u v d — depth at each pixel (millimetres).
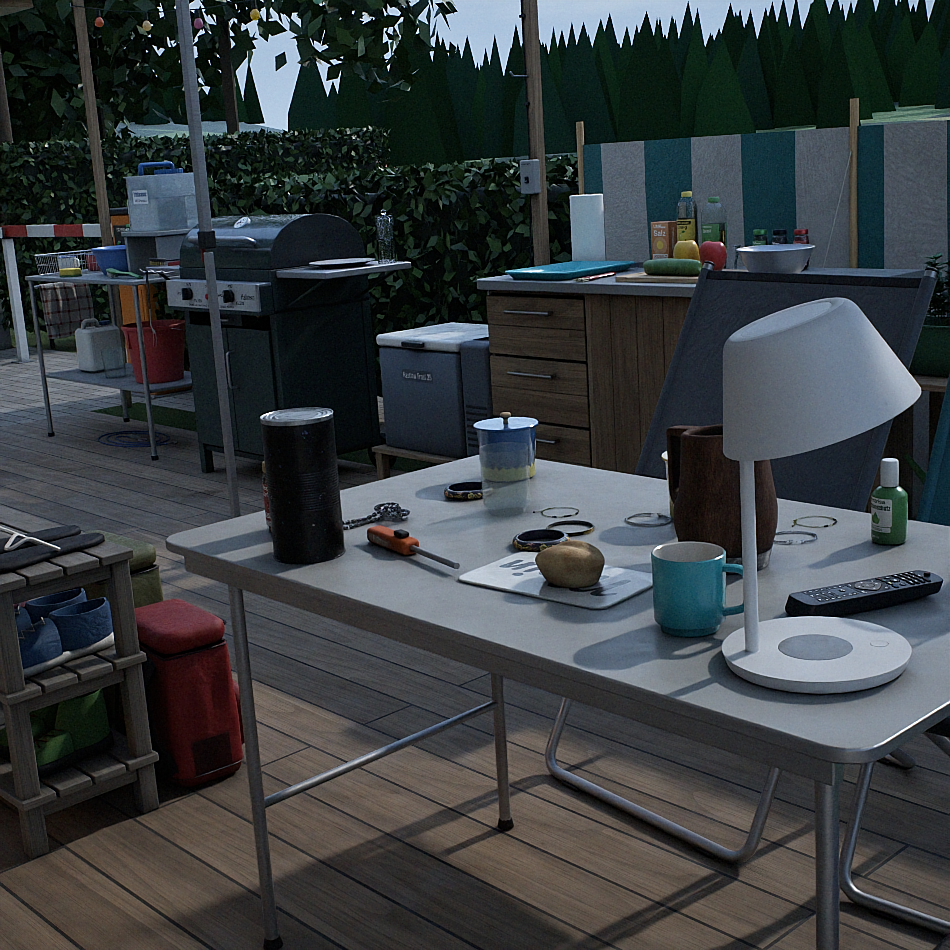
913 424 4065
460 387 4531
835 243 4138
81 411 7498
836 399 1248
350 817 2627
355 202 6246
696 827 2505
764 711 1285
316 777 2219
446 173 5688
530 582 1704
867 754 1197
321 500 1848
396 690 3246
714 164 4391
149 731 2680
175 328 6159
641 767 2762
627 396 3891
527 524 1988
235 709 2821
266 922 2184
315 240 5224
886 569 1680
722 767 2740
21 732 2493
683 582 1467
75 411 7510
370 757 2289
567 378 4051
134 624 2627
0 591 2422
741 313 2725
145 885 2422
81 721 2658
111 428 6925
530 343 4136
